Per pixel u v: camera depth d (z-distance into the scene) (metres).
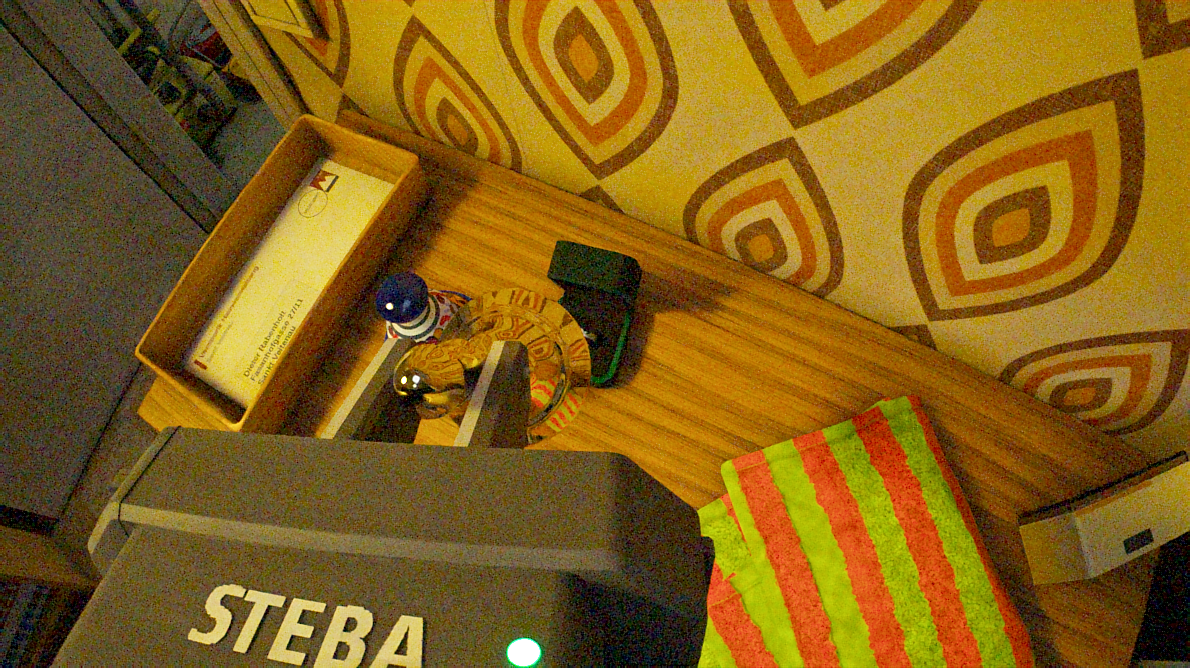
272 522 0.098
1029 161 0.279
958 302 0.406
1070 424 0.433
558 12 0.360
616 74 0.386
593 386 0.472
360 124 0.591
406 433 0.166
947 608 0.366
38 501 1.306
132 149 1.324
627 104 0.407
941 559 0.376
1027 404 0.442
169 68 1.682
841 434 0.432
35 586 1.178
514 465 0.111
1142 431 0.400
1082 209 0.282
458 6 0.395
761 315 0.488
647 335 0.489
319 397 0.492
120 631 0.080
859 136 0.331
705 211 0.472
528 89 0.443
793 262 0.471
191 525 0.098
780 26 0.294
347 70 0.536
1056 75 0.231
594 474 0.109
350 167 0.566
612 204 0.529
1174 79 0.196
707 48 0.332
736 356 0.477
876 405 0.436
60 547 1.362
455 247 0.531
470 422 0.140
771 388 0.466
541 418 0.259
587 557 0.095
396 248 0.535
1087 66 0.218
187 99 1.626
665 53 0.350
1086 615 0.379
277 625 0.085
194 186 1.551
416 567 0.095
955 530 0.380
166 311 0.481
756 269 0.506
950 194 0.329
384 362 0.164
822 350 0.473
